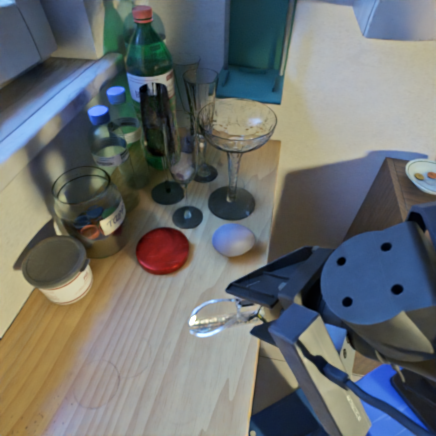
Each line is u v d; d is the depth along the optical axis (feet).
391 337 0.544
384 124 2.324
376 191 2.563
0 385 1.326
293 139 2.587
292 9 1.815
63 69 1.784
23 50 1.539
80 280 1.520
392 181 2.272
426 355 0.577
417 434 0.532
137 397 1.296
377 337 0.558
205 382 1.343
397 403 1.462
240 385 1.336
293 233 3.458
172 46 2.235
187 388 1.325
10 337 1.458
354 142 2.491
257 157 2.450
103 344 1.447
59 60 1.879
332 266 0.648
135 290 1.642
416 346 0.558
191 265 1.750
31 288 1.626
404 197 2.153
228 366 1.389
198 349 1.439
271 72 2.151
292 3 1.789
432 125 2.245
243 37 2.080
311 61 2.112
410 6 1.310
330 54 2.051
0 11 1.424
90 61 1.862
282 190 3.024
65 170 1.764
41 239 1.652
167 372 1.369
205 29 2.103
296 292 0.837
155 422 1.234
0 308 1.428
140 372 1.366
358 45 1.972
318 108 2.348
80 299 1.603
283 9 1.905
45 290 1.439
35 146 1.344
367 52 1.990
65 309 1.563
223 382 1.344
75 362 1.388
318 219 3.214
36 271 1.438
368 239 0.623
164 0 2.017
